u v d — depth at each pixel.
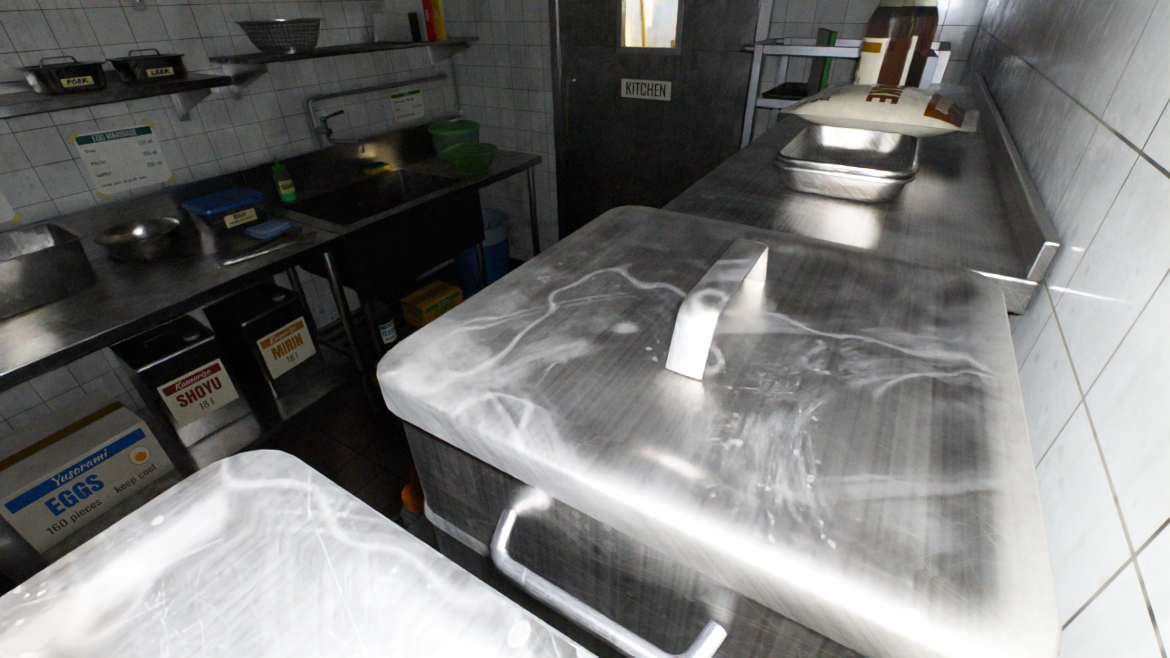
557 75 2.382
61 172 1.512
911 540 0.145
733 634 0.167
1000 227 0.434
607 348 0.229
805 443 0.178
